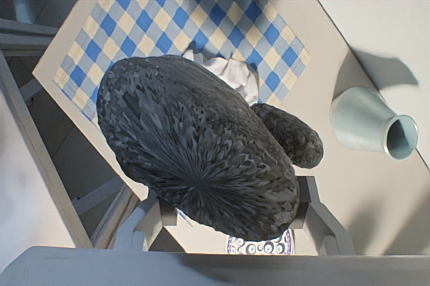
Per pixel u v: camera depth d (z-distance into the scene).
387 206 0.485
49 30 0.738
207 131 0.109
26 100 1.104
